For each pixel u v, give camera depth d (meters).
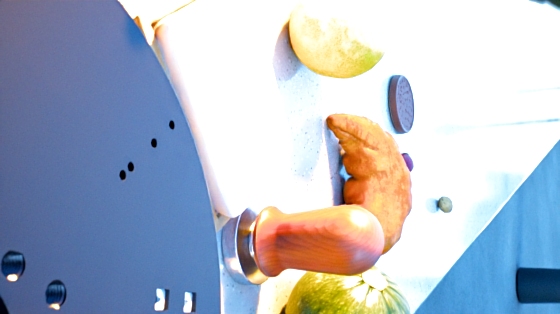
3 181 0.229
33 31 0.245
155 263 0.295
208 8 0.377
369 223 0.437
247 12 0.416
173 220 0.308
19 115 0.237
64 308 0.249
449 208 0.906
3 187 0.229
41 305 0.240
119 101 0.282
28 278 0.236
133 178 0.286
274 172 0.429
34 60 0.244
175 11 0.372
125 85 0.285
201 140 0.371
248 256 0.470
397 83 0.770
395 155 0.623
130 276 0.281
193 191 0.322
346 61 0.537
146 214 0.292
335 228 0.434
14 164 0.234
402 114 0.780
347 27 0.524
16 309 0.231
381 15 0.548
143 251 0.289
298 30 0.535
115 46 0.281
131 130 0.287
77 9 0.264
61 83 0.255
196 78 0.410
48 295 0.254
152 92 0.300
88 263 0.261
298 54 0.550
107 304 0.268
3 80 0.232
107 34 0.278
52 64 0.251
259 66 0.429
